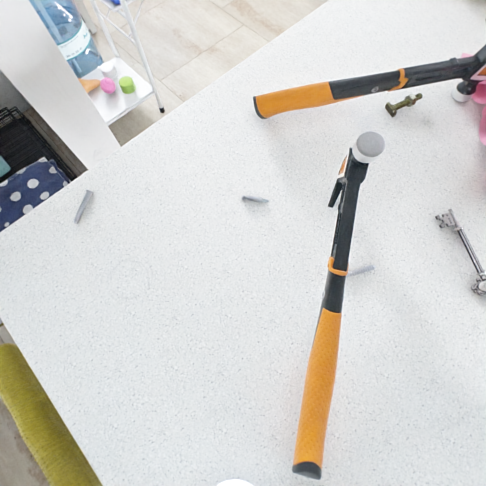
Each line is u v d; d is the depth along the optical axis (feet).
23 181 3.887
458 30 1.717
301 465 0.889
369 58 1.656
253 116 1.532
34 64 2.047
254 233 1.300
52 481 1.100
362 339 1.134
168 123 1.530
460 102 1.529
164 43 5.339
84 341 1.158
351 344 1.128
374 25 1.750
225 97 1.583
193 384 1.094
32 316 1.198
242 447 1.020
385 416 1.041
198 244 1.289
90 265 1.268
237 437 1.031
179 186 1.395
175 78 5.028
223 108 1.556
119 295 1.219
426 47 1.675
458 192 1.345
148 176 1.419
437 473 0.980
